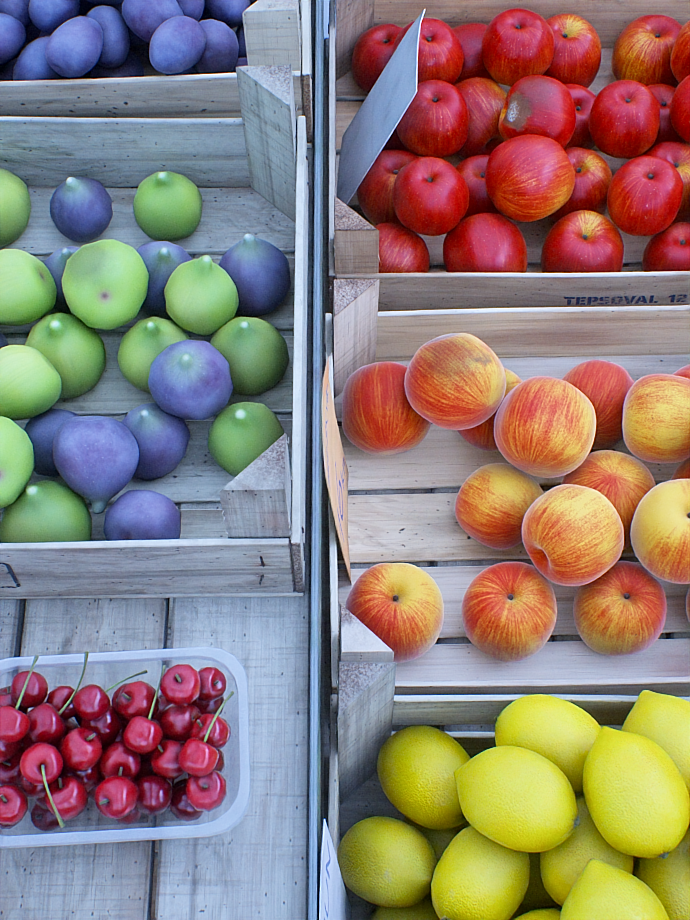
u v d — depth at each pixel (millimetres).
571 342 1118
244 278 872
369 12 1243
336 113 1260
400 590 978
